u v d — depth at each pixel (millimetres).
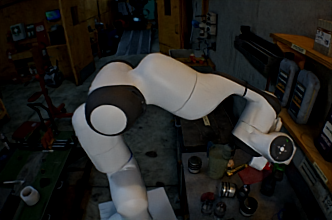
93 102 336
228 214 845
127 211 509
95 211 1801
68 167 2310
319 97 723
